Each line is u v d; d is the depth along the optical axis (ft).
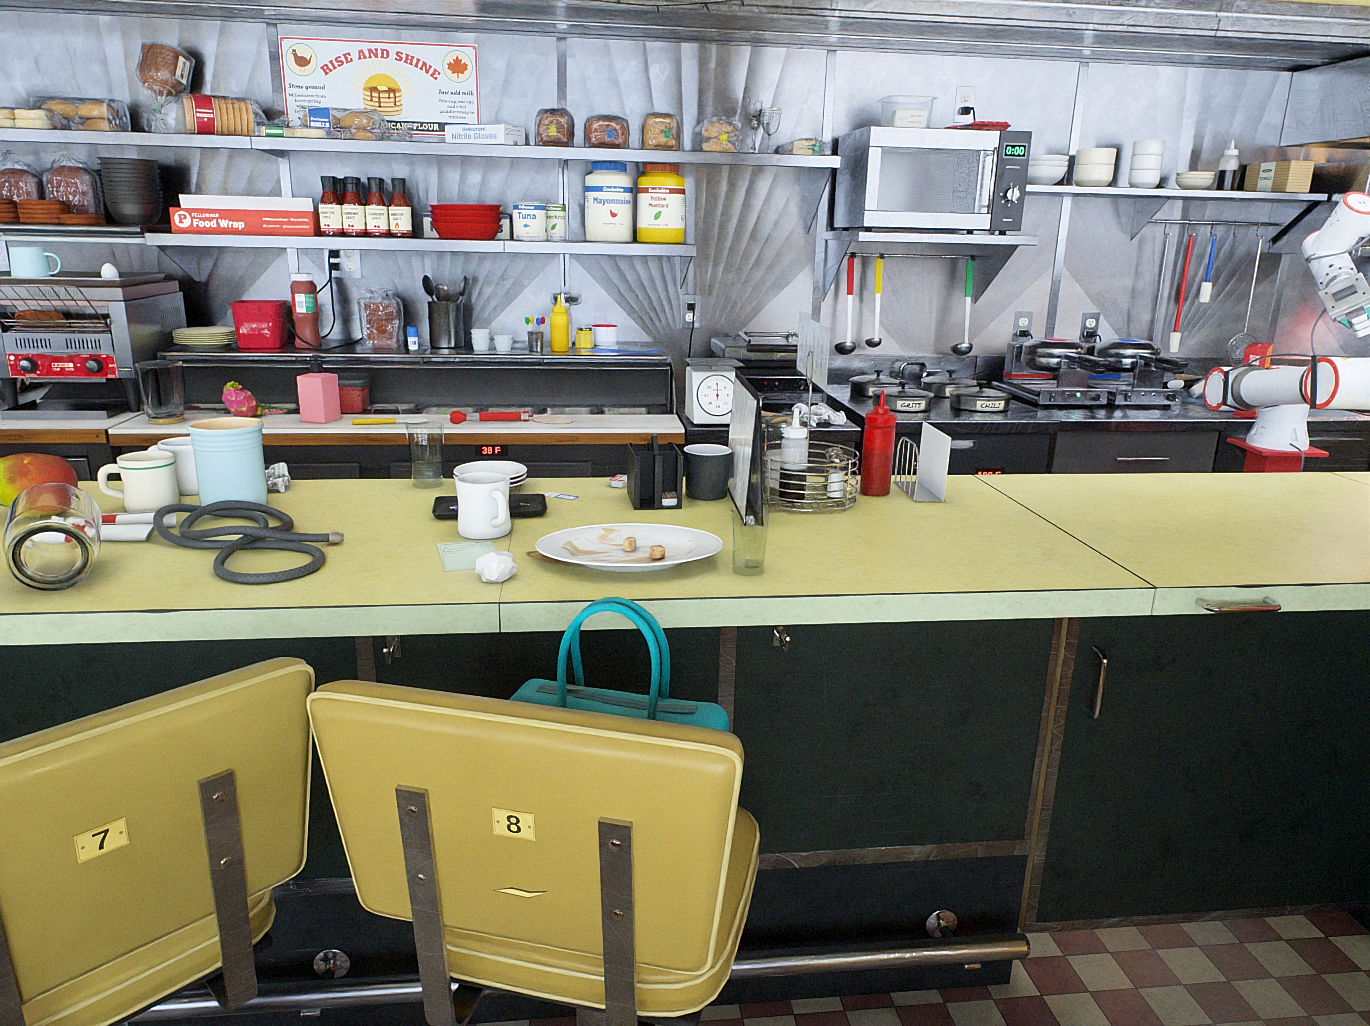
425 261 10.507
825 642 5.459
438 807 3.137
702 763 2.849
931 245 11.117
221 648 5.046
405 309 10.625
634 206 10.603
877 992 6.226
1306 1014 6.147
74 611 4.113
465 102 10.074
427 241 9.348
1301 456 8.618
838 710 5.596
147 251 10.147
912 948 5.599
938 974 6.243
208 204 9.299
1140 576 4.854
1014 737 5.794
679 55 10.219
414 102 10.016
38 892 2.930
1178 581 4.796
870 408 9.903
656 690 3.791
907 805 5.843
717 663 5.416
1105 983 6.363
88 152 9.817
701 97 10.364
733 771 2.856
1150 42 9.767
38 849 2.885
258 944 3.872
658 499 5.789
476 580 4.581
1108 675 5.742
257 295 10.401
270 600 4.282
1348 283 7.343
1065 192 10.304
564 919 3.188
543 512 5.591
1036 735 5.809
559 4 8.660
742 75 10.350
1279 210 11.339
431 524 5.416
